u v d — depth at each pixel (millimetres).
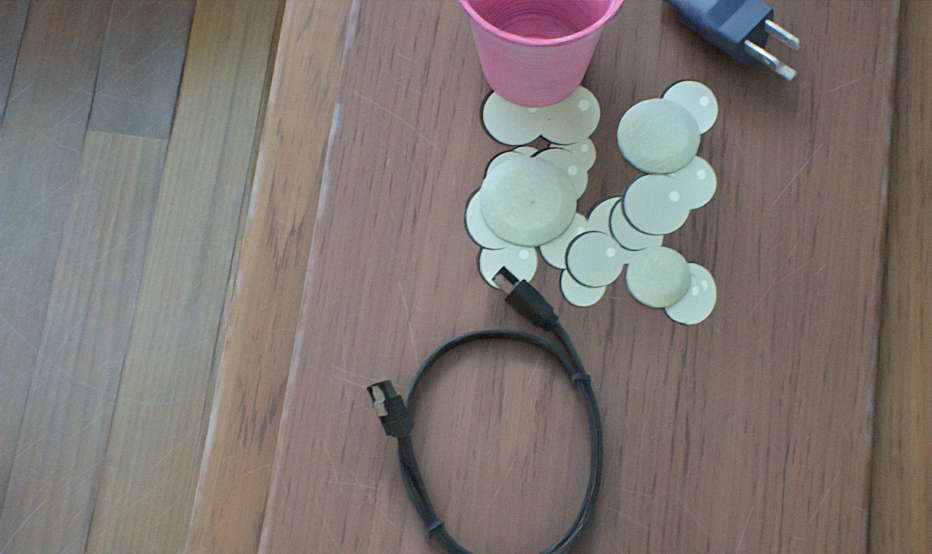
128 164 1859
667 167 850
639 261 833
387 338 826
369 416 814
